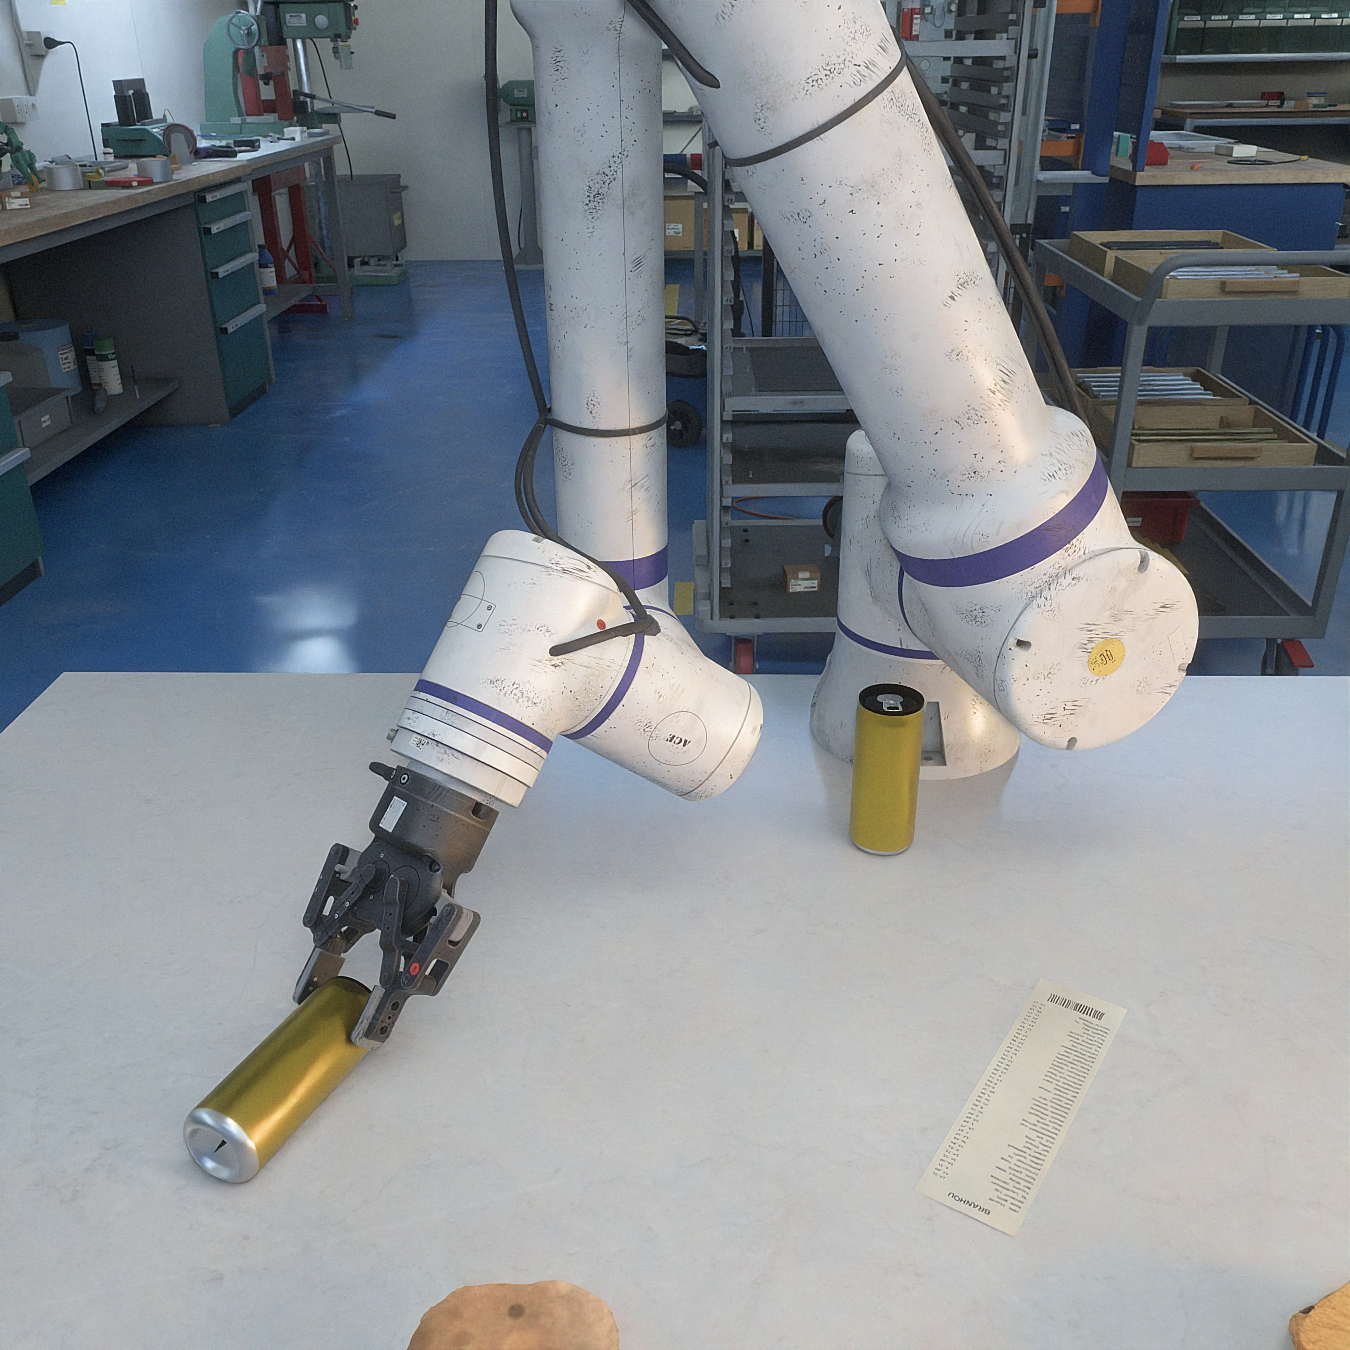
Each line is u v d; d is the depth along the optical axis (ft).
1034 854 3.405
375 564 11.771
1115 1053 2.738
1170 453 8.570
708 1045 2.772
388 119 26.900
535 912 3.202
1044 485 2.776
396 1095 2.652
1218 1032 2.792
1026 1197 2.399
